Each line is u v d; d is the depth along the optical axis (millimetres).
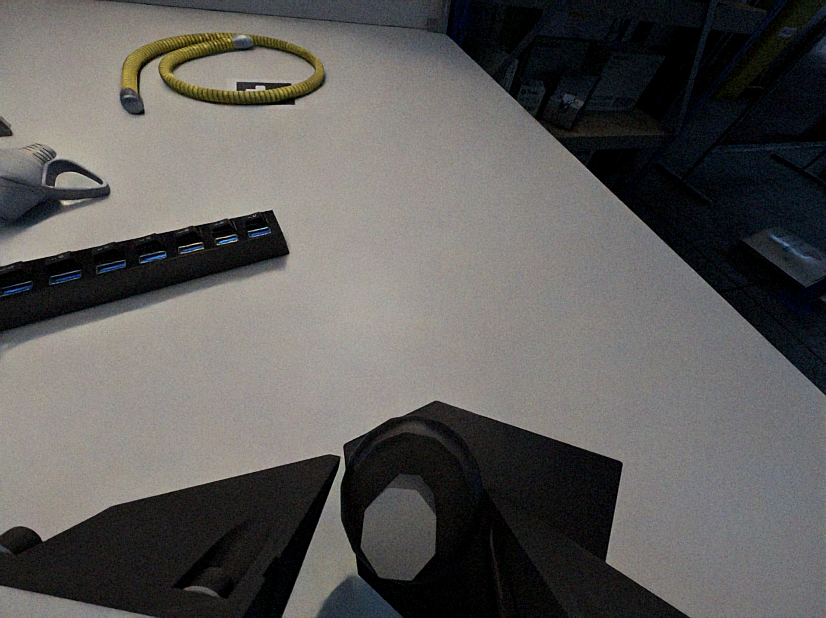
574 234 274
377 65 460
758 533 149
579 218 290
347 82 408
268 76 386
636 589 62
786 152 2722
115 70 342
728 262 1613
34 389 145
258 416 151
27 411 139
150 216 219
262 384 160
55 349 156
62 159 209
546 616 55
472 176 309
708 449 171
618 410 178
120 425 141
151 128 284
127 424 141
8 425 135
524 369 186
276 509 60
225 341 171
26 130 258
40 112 276
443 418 111
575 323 213
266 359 168
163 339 167
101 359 157
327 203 254
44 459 130
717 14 853
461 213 270
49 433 135
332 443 148
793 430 186
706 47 1328
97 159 248
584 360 195
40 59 334
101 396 147
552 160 353
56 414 140
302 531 62
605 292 235
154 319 173
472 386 175
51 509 121
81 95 302
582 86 1017
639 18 798
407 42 549
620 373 193
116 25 418
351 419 155
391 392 166
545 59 1039
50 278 157
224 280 195
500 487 101
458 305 208
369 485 74
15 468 127
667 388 191
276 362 168
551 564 64
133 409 145
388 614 116
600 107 1228
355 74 428
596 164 1823
